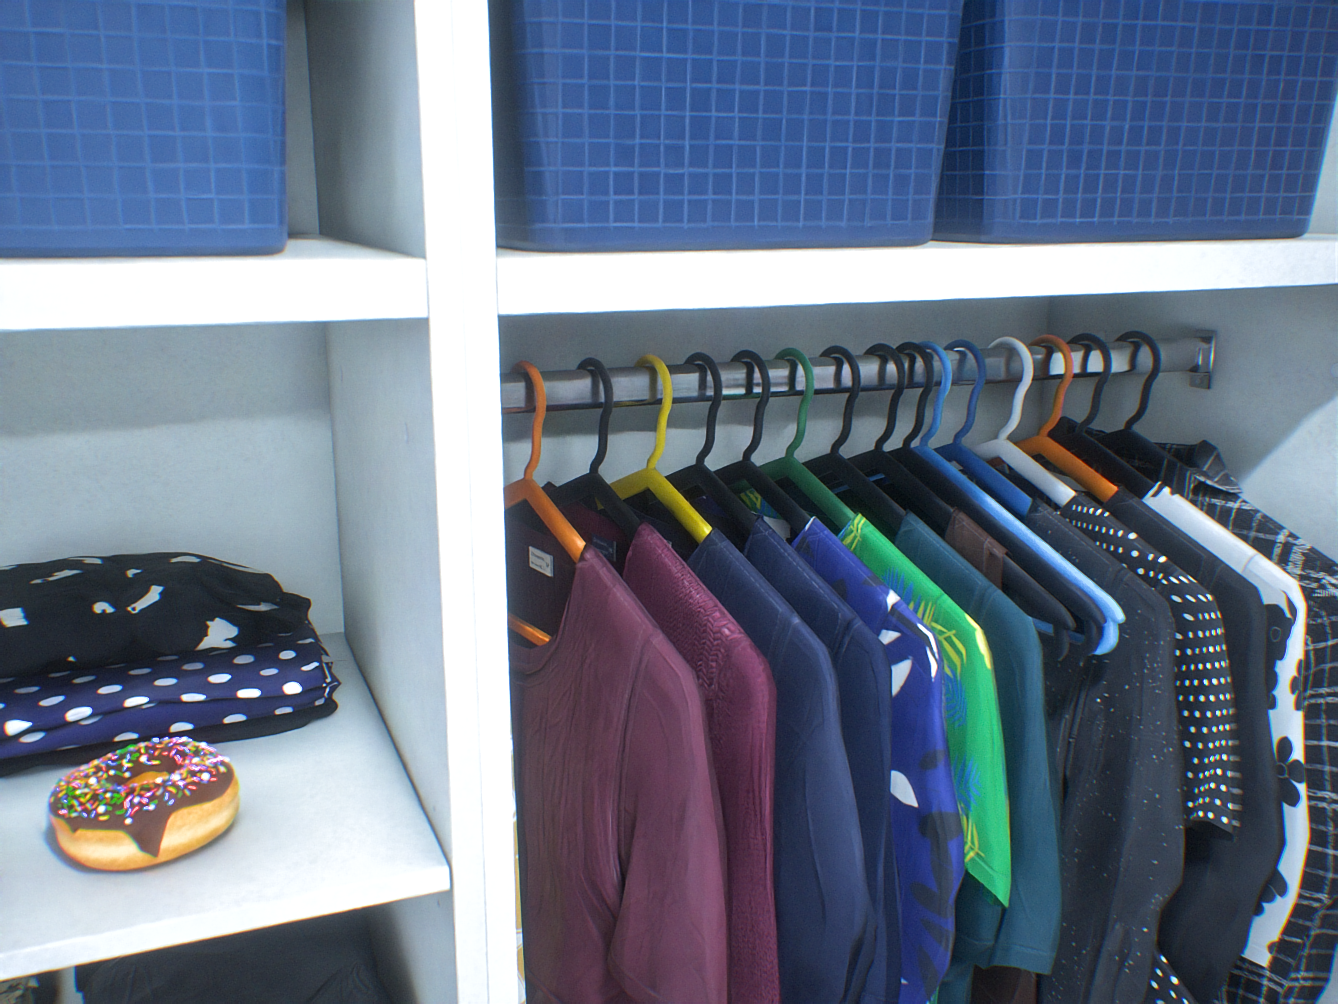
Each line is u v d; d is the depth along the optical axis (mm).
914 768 878
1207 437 1156
